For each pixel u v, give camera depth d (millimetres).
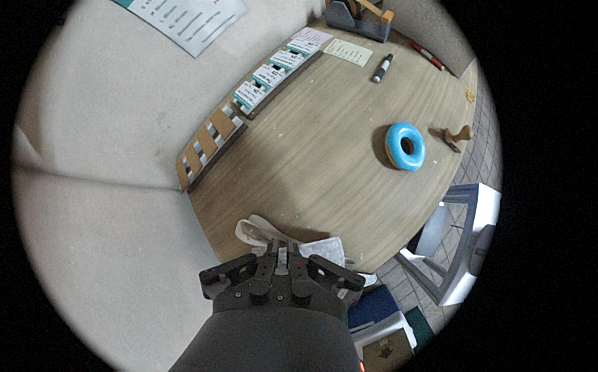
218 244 346
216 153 384
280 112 321
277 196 292
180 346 136
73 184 200
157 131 375
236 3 194
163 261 347
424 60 121
